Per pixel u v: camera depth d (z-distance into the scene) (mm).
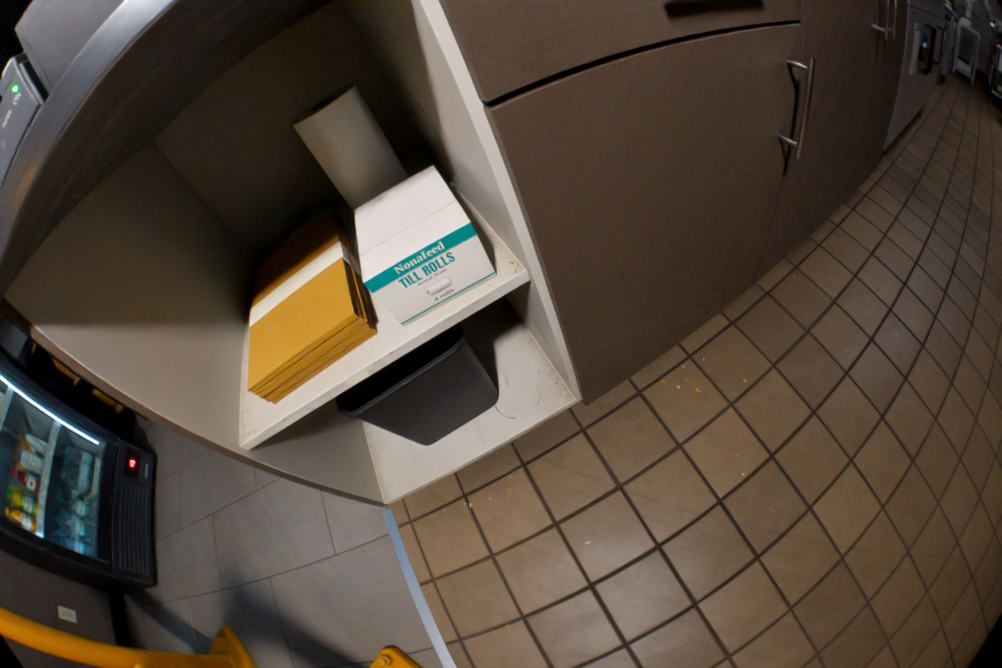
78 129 96
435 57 231
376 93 611
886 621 224
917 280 589
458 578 653
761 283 817
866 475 453
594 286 436
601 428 765
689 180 377
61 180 123
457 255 382
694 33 238
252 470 989
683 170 362
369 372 419
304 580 719
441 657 539
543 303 449
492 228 482
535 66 223
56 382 982
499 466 786
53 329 165
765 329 747
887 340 573
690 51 252
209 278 510
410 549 720
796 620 358
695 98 295
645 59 246
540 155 281
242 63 439
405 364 780
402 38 280
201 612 680
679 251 470
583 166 306
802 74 318
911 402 463
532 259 389
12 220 71
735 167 397
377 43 426
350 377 411
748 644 375
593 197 337
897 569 284
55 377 984
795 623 354
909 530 316
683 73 268
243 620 655
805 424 587
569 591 577
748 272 650
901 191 754
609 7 202
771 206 515
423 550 711
